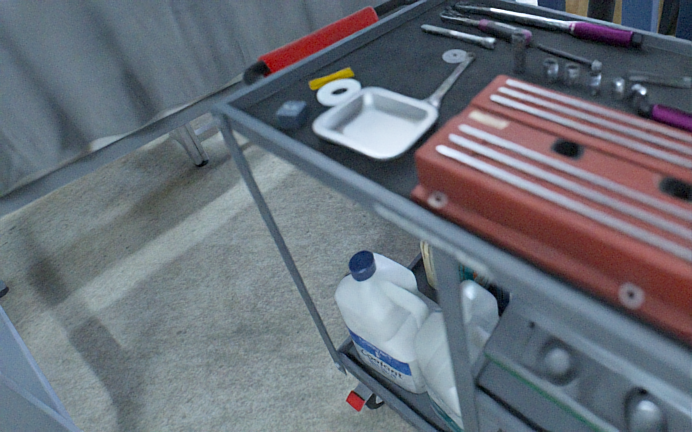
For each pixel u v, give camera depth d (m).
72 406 0.933
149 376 0.982
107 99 0.626
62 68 0.585
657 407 0.461
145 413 0.922
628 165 0.400
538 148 0.414
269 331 1.068
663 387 0.490
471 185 0.384
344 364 0.849
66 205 1.407
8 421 0.649
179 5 0.678
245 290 1.159
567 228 0.344
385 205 0.399
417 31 0.747
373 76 0.621
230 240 1.294
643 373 0.502
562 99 0.477
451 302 0.413
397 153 0.452
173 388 0.962
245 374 0.986
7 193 0.584
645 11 0.789
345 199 1.431
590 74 0.579
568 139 0.430
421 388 0.809
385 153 0.451
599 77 0.569
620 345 0.303
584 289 0.345
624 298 0.329
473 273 0.897
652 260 0.312
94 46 0.596
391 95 0.543
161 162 1.580
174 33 0.685
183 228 1.330
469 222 0.390
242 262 1.231
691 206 0.354
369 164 0.466
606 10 1.225
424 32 0.744
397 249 1.268
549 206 0.354
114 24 0.623
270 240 1.294
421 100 0.569
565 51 0.686
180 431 0.896
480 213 0.399
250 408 0.930
